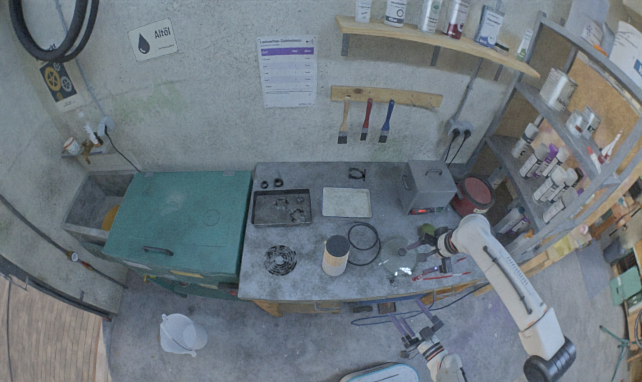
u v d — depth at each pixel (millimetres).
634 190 901
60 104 715
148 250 802
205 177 1063
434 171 838
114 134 945
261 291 753
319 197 1016
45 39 425
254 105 898
